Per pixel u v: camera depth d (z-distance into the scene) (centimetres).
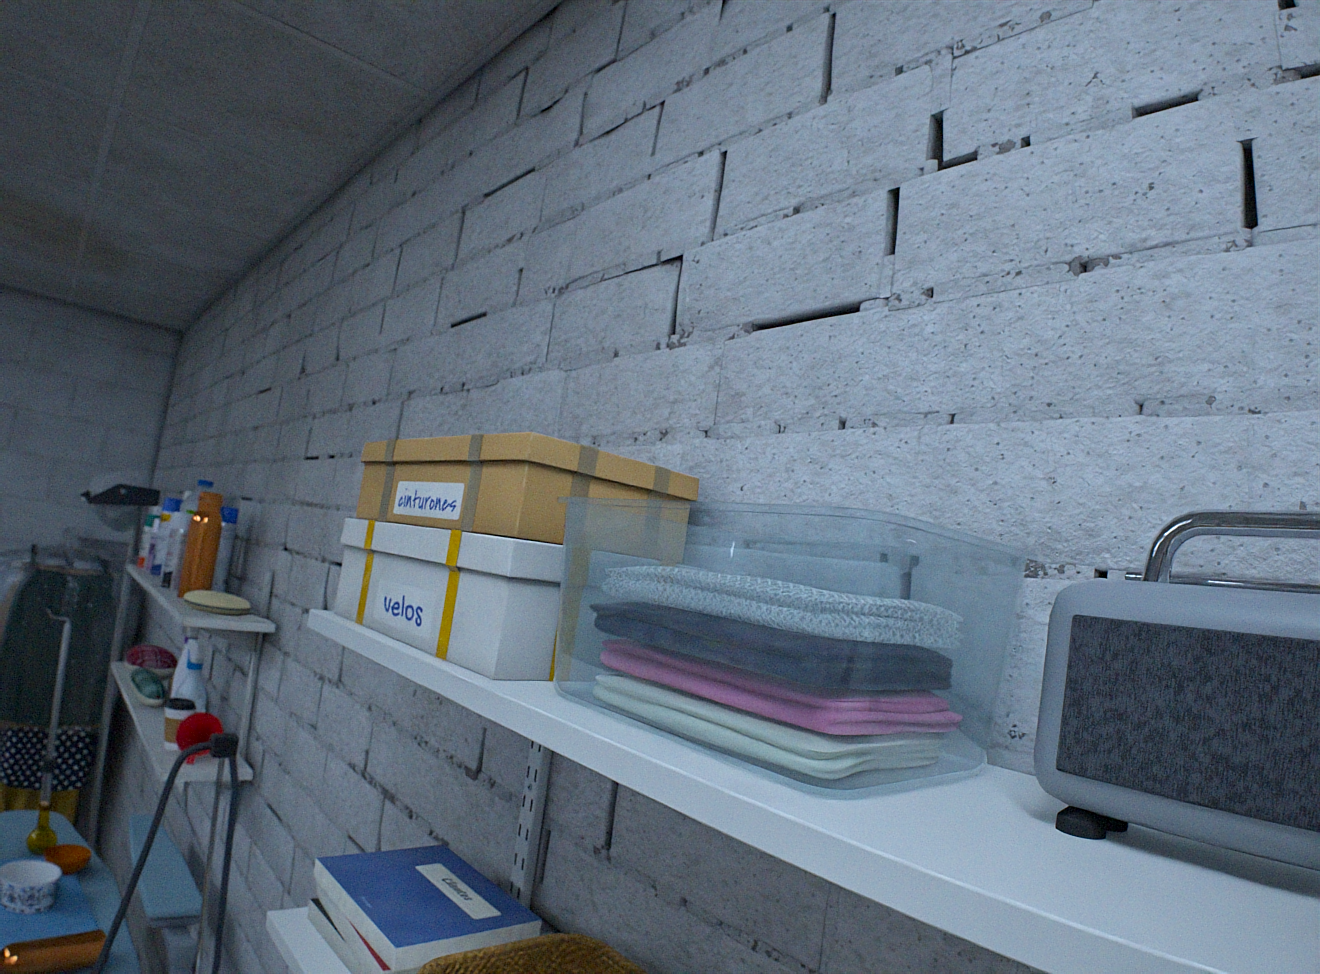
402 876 75.2
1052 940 22.2
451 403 117.6
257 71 141.5
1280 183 39.9
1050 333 49.7
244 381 236.0
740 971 59.0
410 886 73.3
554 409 94.4
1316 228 38.4
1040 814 35.0
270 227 223.2
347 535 77.1
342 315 168.5
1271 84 40.8
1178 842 31.7
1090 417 46.9
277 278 226.8
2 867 161.5
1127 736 29.8
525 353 102.5
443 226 132.3
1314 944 20.1
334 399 161.2
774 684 39.3
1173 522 32.4
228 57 137.3
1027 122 53.3
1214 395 41.6
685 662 44.0
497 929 67.5
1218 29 43.5
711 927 62.2
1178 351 43.4
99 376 350.7
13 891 156.0
